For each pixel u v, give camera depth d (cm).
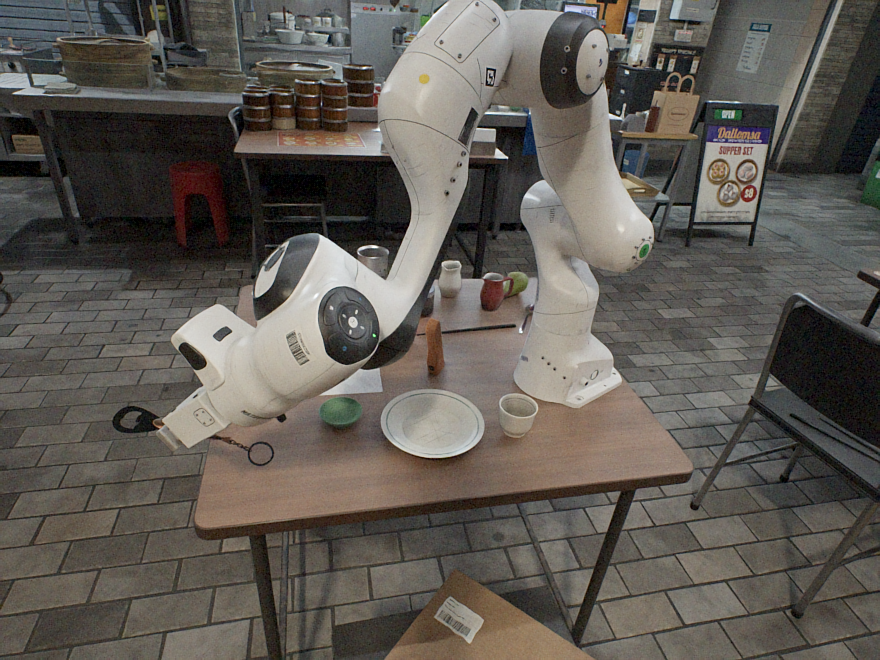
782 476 196.4
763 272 366.9
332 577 152.1
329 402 97.0
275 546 159.4
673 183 380.3
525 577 156.7
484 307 134.7
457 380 108.6
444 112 56.2
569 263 97.7
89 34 400.9
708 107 367.4
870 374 123.4
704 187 385.0
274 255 56.0
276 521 77.0
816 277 365.9
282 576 131.7
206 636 135.7
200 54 412.0
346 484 83.5
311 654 133.9
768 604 154.7
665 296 323.2
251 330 57.3
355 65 311.3
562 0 572.5
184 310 269.1
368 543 162.4
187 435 60.2
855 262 395.1
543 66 61.7
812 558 169.4
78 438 190.1
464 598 98.5
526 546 165.5
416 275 61.3
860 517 135.4
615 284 333.0
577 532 171.4
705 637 145.1
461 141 58.6
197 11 435.0
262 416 54.1
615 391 109.4
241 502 79.1
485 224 284.6
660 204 426.8
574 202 83.8
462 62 56.1
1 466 177.1
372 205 374.6
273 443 89.9
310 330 46.3
